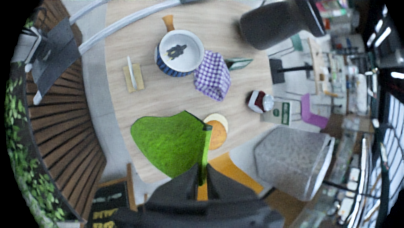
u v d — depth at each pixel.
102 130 0.823
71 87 0.493
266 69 0.596
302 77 2.430
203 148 0.122
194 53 0.387
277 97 1.797
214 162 0.843
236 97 0.511
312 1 0.246
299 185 1.118
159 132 0.227
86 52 0.666
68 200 0.206
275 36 0.372
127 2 0.261
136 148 0.344
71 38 0.172
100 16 0.650
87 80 0.715
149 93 0.352
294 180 1.172
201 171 0.116
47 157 0.185
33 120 0.145
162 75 0.365
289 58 2.068
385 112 2.422
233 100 0.505
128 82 0.308
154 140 0.207
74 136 0.460
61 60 0.172
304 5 0.198
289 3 0.250
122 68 0.302
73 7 0.429
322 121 1.434
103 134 0.829
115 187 0.684
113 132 0.875
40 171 0.155
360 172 2.776
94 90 0.761
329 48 5.272
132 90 0.316
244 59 0.447
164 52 0.351
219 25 0.441
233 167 0.814
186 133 0.200
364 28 2.703
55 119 0.298
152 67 0.347
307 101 1.617
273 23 0.331
